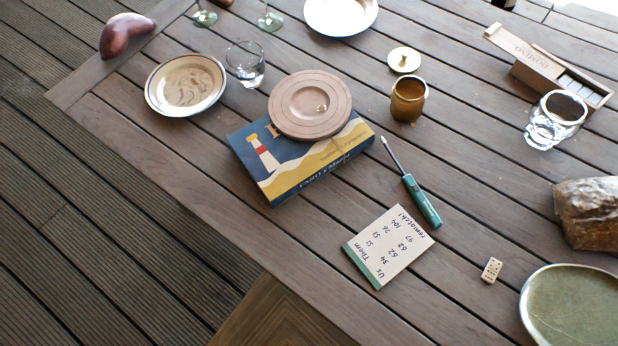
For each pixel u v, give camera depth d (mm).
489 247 775
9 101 2003
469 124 909
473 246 778
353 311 735
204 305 1484
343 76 997
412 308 732
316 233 809
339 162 860
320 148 850
